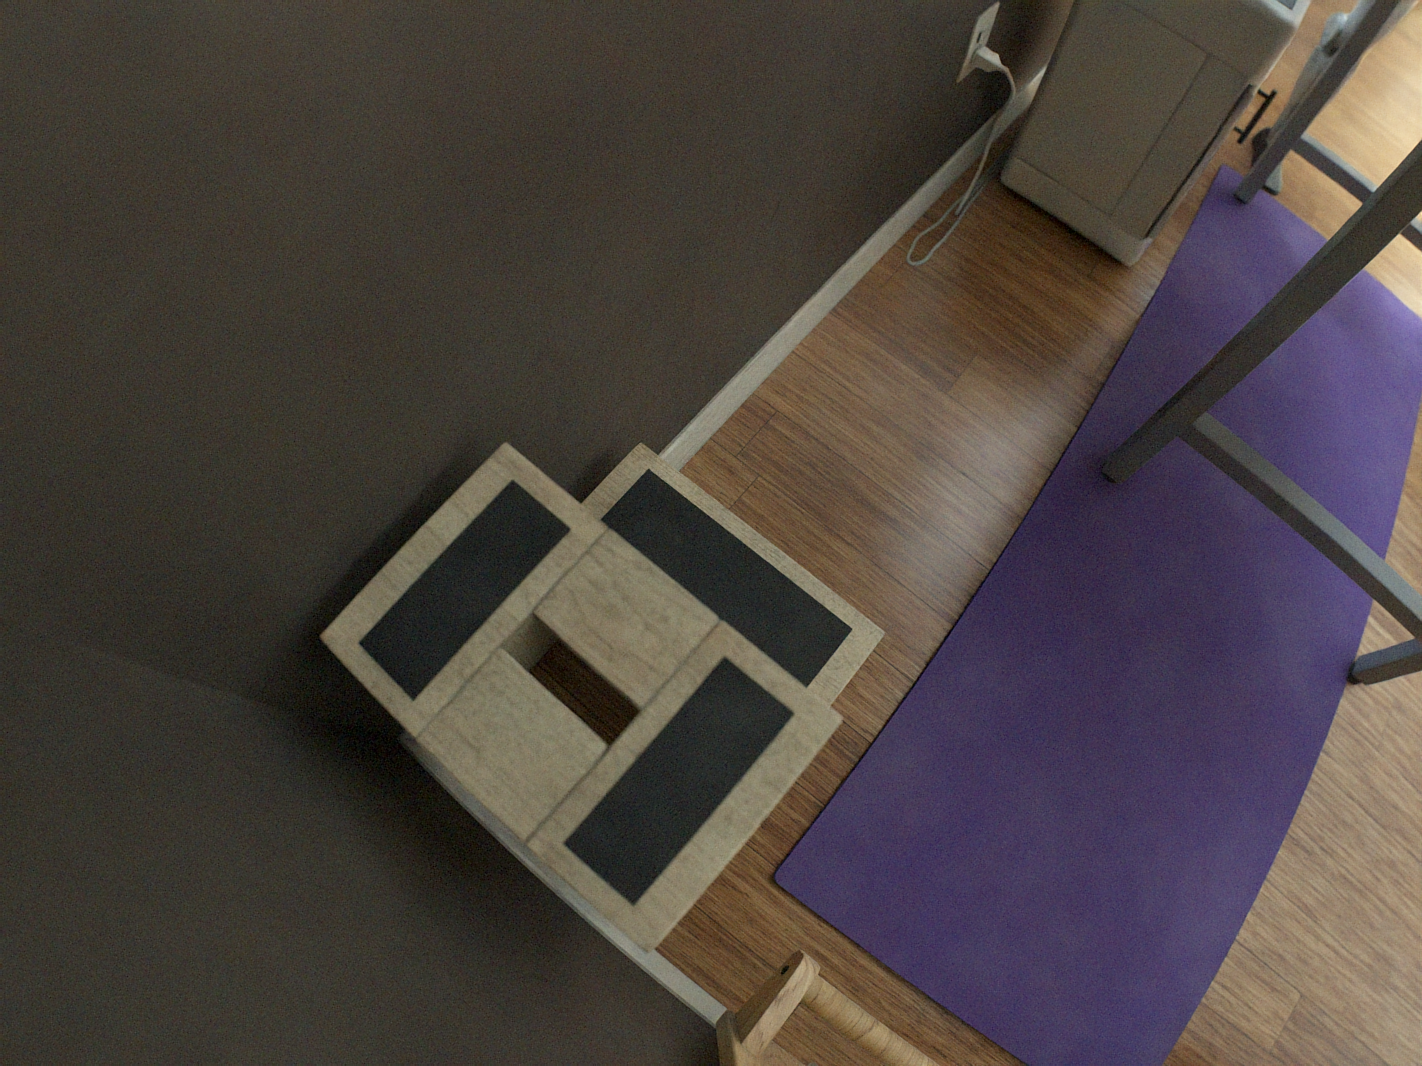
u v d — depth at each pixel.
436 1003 0.369
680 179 0.596
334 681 0.659
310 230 0.342
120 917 0.222
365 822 0.541
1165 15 0.809
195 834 0.320
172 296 0.298
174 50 0.224
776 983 0.662
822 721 0.523
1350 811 0.884
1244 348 0.720
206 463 0.379
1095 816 0.893
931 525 1.044
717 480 1.067
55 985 0.167
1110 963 0.824
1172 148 0.961
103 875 0.233
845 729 0.949
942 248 1.219
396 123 0.341
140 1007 0.192
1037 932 0.844
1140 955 0.826
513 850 0.830
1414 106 1.513
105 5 0.190
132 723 0.354
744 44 0.528
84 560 0.338
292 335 0.378
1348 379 1.137
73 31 0.187
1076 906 0.853
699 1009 0.769
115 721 0.339
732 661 0.538
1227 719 0.931
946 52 0.863
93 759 0.292
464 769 0.511
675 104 0.517
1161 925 0.838
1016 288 1.192
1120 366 1.130
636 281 0.654
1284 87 1.468
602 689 0.967
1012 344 1.152
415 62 0.323
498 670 0.536
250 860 0.345
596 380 0.719
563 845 0.494
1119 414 1.099
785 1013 0.622
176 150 0.254
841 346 1.146
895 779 0.916
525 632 0.819
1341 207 1.316
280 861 0.373
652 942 0.471
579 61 0.411
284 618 0.534
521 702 0.528
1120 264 1.219
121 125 0.227
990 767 0.919
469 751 0.515
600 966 0.677
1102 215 1.151
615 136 0.490
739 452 1.082
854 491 1.062
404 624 0.546
